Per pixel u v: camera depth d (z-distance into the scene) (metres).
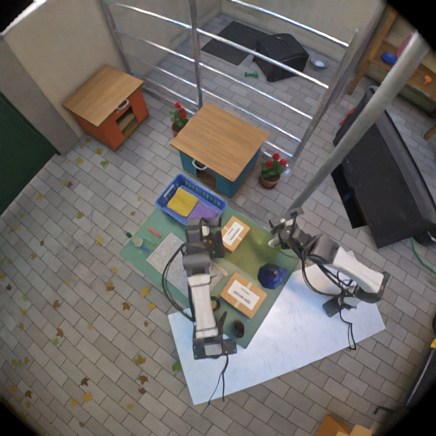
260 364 1.049
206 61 2.511
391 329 1.631
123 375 1.589
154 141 2.190
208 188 2.026
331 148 2.125
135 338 1.669
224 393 1.014
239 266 1.103
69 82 1.800
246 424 1.473
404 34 1.814
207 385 1.027
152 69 2.494
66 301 1.757
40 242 1.906
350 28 2.123
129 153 2.156
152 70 2.489
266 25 2.642
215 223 0.816
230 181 1.584
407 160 1.320
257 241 1.138
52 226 1.952
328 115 2.246
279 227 0.878
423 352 1.558
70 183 2.073
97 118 1.769
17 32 1.227
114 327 1.694
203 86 2.390
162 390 1.556
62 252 1.879
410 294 1.704
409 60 0.335
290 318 1.109
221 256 0.867
